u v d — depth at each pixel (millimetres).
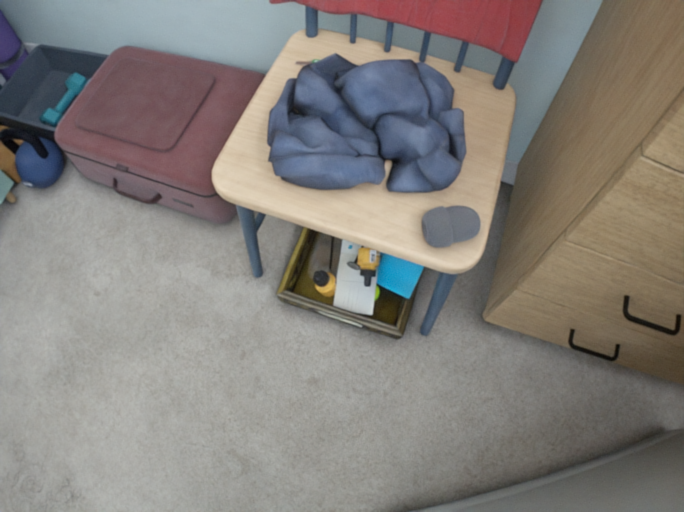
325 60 783
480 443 1012
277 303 1150
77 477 977
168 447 1014
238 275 1178
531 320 916
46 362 1087
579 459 985
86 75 1455
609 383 1053
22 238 1227
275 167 697
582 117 679
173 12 1114
